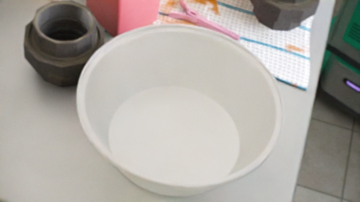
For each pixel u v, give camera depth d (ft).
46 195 2.681
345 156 6.535
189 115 3.000
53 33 3.088
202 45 2.989
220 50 2.973
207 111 3.026
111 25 3.195
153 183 2.461
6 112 2.911
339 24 6.070
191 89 3.092
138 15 3.207
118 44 2.877
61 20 3.043
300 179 6.306
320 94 7.001
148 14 3.258
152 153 2.850
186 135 2.929
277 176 2.866
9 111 2.916
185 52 3.014
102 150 2.505
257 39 3.359
